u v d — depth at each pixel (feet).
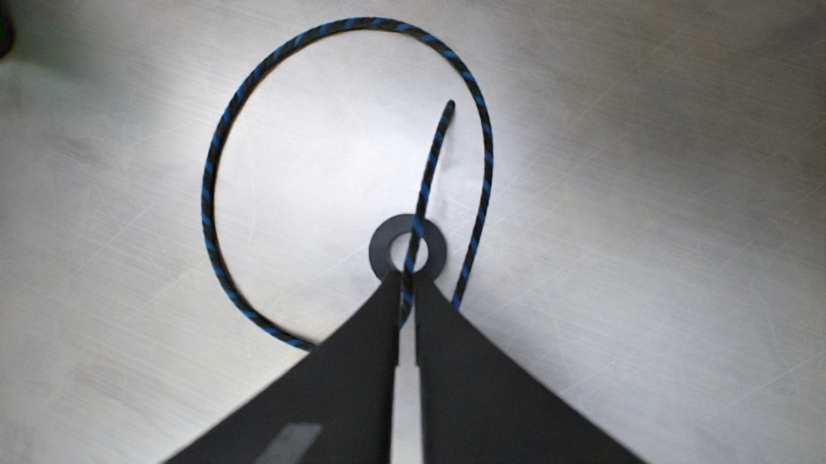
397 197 0.595
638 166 0.558
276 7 0.638
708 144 0.550
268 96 0.629
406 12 0.612
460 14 0.602
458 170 0.587
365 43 0.616
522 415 0.259
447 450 0.233
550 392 0.281
